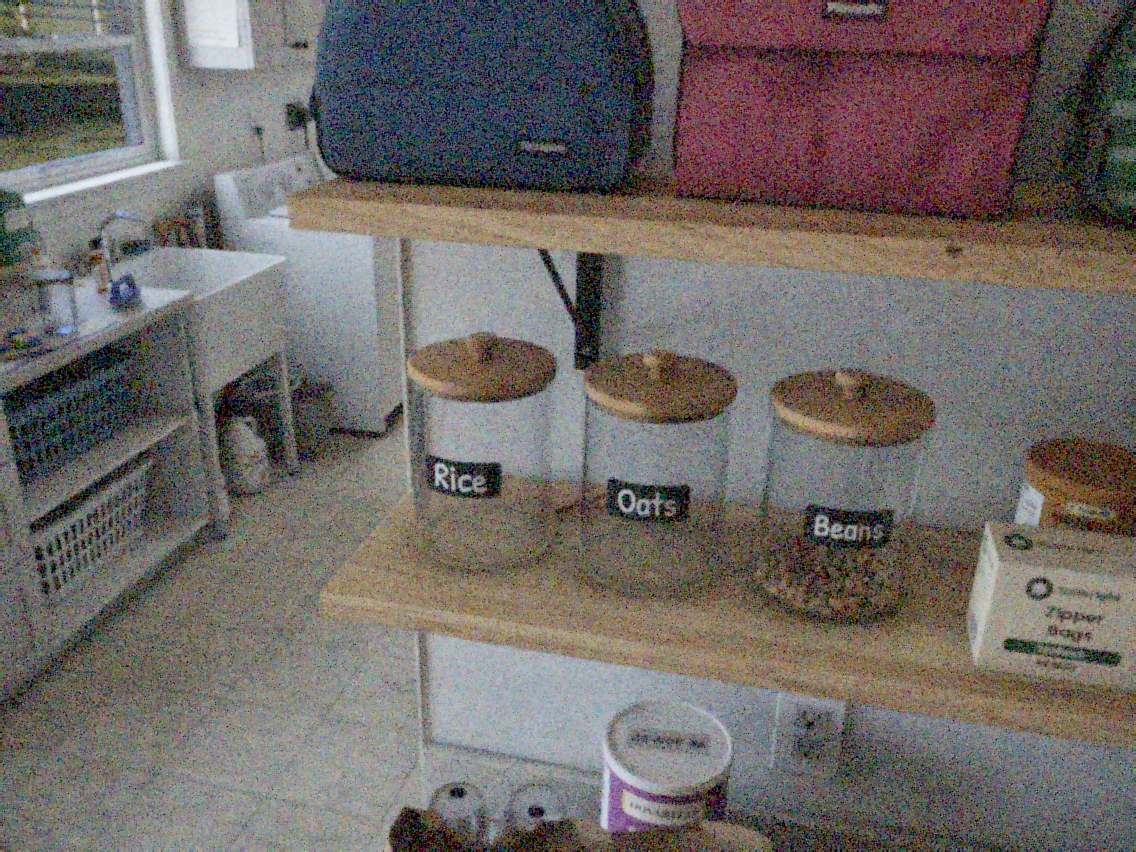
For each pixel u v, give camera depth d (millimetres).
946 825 1095
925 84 651
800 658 768
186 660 2993
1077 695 734
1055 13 788
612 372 838
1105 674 740
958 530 966
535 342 997
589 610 822
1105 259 601
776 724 1092
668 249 661
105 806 2460
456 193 731
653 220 659
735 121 693
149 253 3816
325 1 4478
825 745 1087
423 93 728
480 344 843
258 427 4225
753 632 798
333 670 2963
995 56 625
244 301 3553
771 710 1093
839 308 914
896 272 632
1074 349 878
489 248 972
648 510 808
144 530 3452
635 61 701
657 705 1054
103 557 3221
